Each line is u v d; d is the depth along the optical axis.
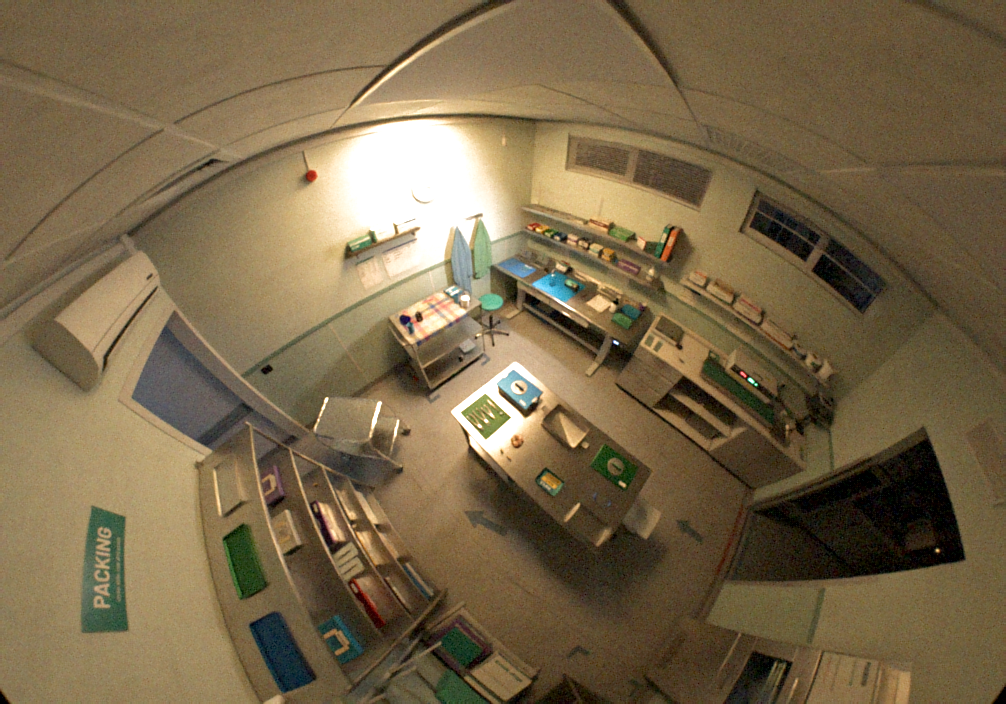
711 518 1.538
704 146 1.182
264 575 0.347
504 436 1.553
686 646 0.570
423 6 0.143
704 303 1.948
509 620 1.150
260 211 1.033
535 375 2.950
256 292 1.281
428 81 0.542
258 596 0.279
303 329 1.759
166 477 0.309
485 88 0.718
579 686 0.582
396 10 0.138
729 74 0.173
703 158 1.265
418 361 2.252
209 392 1.166
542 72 0.484
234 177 0.751
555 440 1.526
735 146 0.701
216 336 1.112
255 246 1.125
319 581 0.565
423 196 1.922
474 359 3.126
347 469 2.035
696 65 0.204
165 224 0.498
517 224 3.069
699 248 1.738
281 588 0.339
